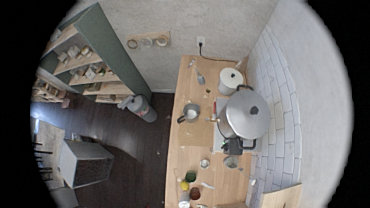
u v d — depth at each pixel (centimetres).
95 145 151.2
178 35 82.4
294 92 41.3
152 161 166.1
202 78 97.1
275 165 50.7
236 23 64.0
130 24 67.0
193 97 94.1
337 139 17.0
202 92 95.2
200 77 97.3
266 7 43.4
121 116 183.2
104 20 52.8
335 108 18.7
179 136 85.5
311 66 28.7
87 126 178.1
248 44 81.3
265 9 45.2
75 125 178.1
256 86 83.1
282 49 47.1
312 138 29.4
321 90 25.1
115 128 178.0
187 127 87.1
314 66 27.0
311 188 22.9
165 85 171.0
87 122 180.1
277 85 55.7
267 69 65.5
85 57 71.6
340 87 15.8
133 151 169.2
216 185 77.4
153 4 52.5
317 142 26.3
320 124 25.8
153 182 157.7
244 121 47.1
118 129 177.6
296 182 31.8
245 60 80.1
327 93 22.1
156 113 184.4
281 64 49.9
